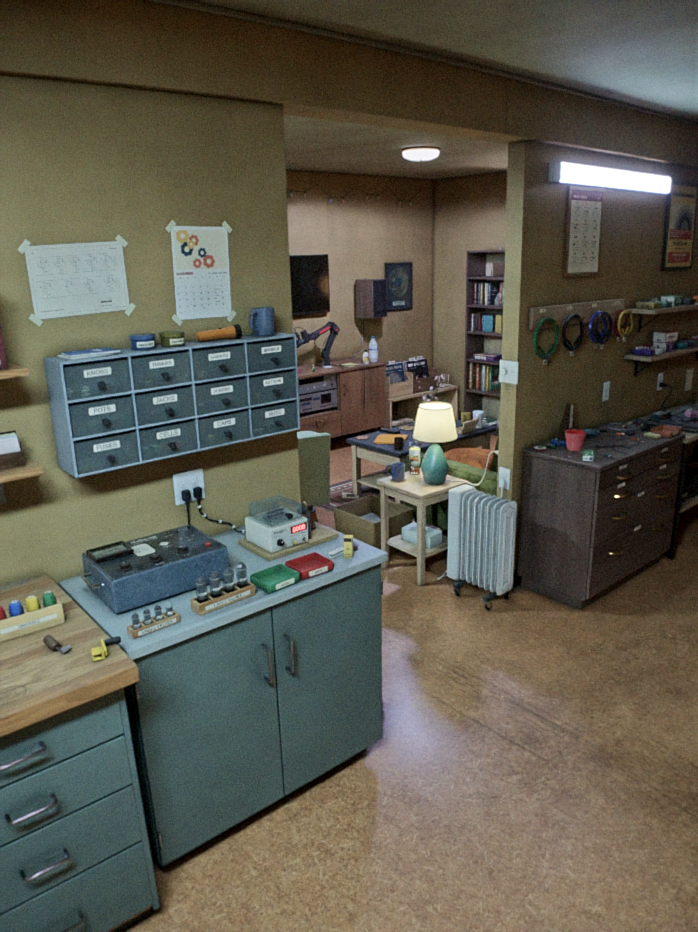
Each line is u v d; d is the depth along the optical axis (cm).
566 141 339.2
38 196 195.5
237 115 229.5
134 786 181.0
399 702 298.3
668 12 221.0
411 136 468.5
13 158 189.0
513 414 365.1
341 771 258.4
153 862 218.9
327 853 221.7
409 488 396.9
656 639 339.2
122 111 205.2
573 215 359.2
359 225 698.8
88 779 171.5
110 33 194.2
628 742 268.0
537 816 233.8
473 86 290.7
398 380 739.0
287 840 227.2
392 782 252.1
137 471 233.9
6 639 180.7
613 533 365.1
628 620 357.9
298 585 217.6
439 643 342.9
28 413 206.8
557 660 325.1
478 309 727.0
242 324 248.1
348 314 713.9
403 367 750.8
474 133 305.9
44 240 199.2
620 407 435.2
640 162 393.8
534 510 377.5
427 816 235.8
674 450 393.1
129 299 219.6
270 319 240.6
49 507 216.9
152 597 206.3
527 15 225.9
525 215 336.5
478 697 299.9
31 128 190.2
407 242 745.3
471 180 712.8
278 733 227.0
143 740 193.6
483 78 293.5
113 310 216.8
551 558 375.3
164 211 220.7
